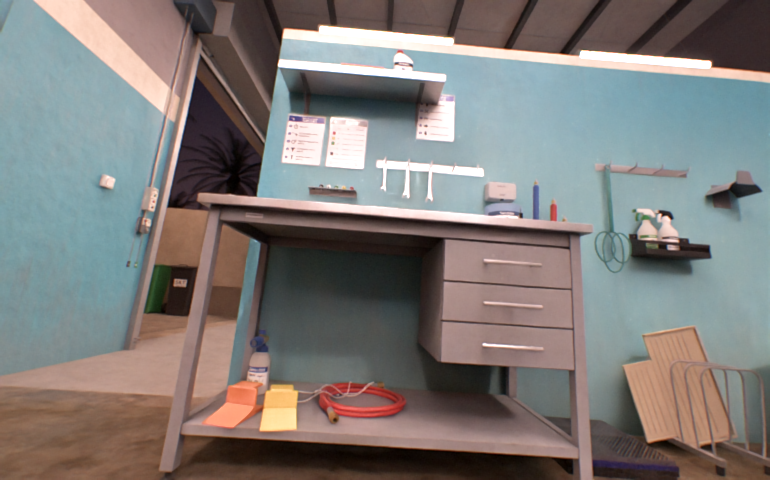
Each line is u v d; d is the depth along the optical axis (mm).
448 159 1899
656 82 2064
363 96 1938
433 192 1855
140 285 2868
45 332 2101
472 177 1883
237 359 1636
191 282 6120
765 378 1724
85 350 2401
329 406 1154
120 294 2680
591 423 1551
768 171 1969
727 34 4408
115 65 2465
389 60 2017
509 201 1828
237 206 1147
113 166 2512
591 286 1784
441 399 1460
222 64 3813
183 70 3261
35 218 1985
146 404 1579
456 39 5268
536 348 1051
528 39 5162
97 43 2307
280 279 1724
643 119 2007
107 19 2372
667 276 1813
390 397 1399
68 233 2197
